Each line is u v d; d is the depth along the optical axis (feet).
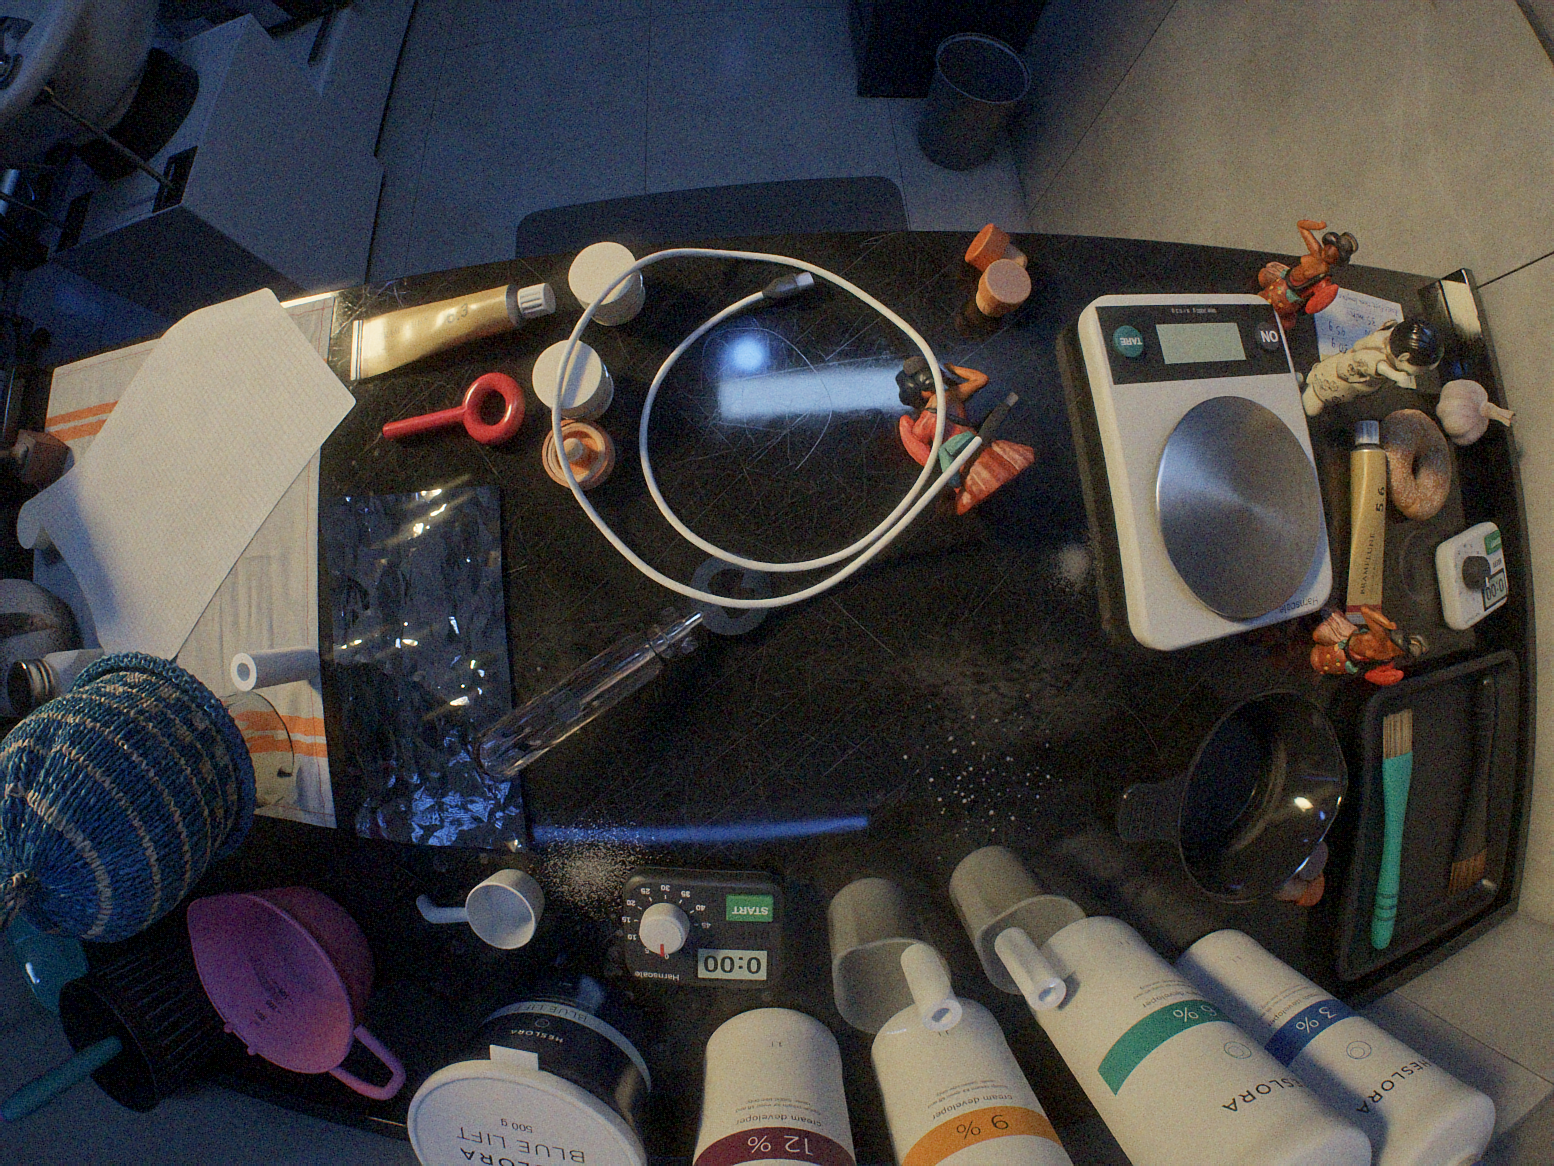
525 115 4.584
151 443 1.185
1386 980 0.942
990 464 1.076
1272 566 1.064
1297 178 1.891
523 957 1.057
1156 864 1.095
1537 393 1.062
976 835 1.107
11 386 1.116
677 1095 1.014
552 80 4.638
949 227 4.466
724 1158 0.666
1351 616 1.156
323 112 3.484
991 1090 0.763
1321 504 1.118
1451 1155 0.346
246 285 3.296
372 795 1.092
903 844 1.105
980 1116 0.706
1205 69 2.252
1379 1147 0.422
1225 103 2.189
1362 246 1.649
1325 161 1.728
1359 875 1.012
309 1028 0.916
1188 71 2.372
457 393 1.215
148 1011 0.743
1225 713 0.951
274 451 1.187
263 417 1.199
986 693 1.147
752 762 1.125
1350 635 1.061
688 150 4.533
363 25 3.933
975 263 1.209
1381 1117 0.456
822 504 1.193
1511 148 0.989
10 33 1.297
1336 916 1.063
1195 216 2.588
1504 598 1.109
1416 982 0.934
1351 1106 0.509
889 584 1.174
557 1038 0.824
